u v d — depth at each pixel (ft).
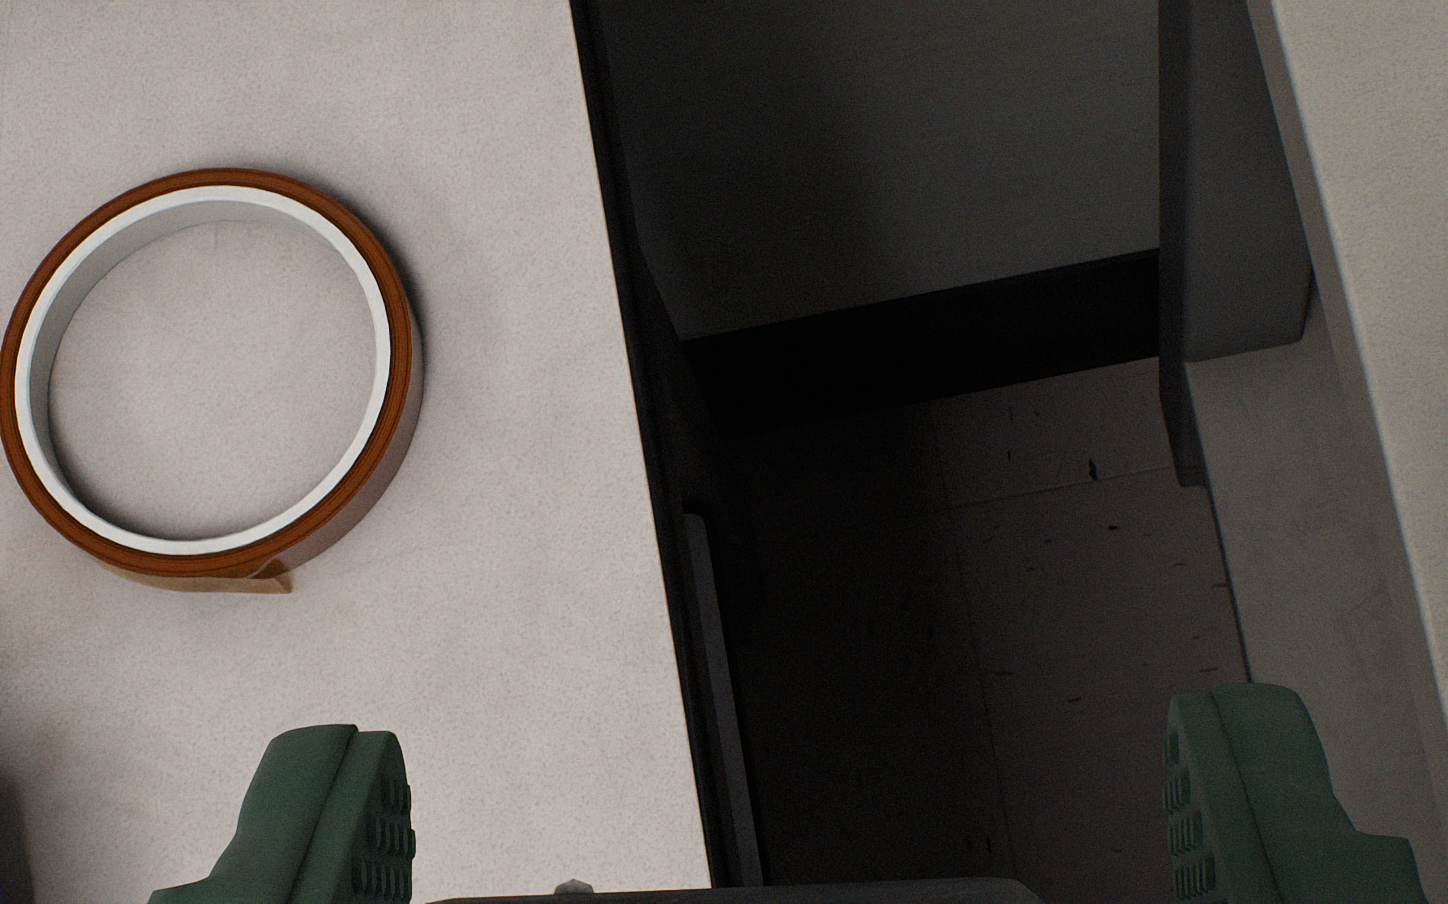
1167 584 4.526
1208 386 3.924
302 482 1.658
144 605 1.657
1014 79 3.744
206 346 1.693
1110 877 4.422
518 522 1.625
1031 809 4.475
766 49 3.585
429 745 1.600
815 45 3.591
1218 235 3.530
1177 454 4.347
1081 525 4.580
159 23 1.758
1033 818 4.471
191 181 1.688
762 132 3.802
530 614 1.609
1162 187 3.706
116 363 1.702
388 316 1.640
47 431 1.693
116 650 1.653
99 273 1.712
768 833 4.550
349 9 1.734
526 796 1.581
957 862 4.477
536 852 1.572
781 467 4.708
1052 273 4.355
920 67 3.681
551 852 1.570
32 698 1.656
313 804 0.798
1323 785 0.758
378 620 1.626
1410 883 0.690
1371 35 1.599
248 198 1.677
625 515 1.613
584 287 1.655
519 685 1.599
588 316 1.649
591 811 1.572
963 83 3.738
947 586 4.598
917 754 4.536
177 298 1.705
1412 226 1.565
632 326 1.646
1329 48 1.602
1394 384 1.544
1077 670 4.519
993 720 4.525
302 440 1.664
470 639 1.612
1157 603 4.521
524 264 1.666
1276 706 0.801
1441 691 1.496
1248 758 0.769
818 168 3.927
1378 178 1.576
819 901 0.464
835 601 4.629
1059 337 4.597
